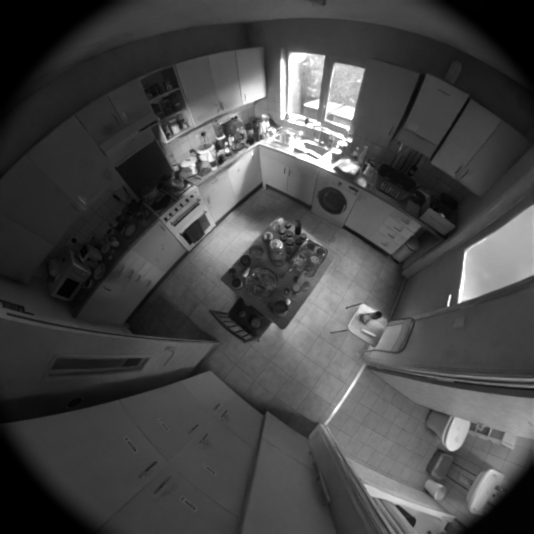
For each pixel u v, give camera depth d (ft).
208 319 6.940
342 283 7.439
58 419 0.876
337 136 6.404
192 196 6.095
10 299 2.006
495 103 1.860
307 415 5.391
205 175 6.239
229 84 4.719
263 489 1.856
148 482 1.079
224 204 8.079
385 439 4.726
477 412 2.071
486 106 2.108
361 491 1.905
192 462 1.807
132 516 0.605
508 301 1.720
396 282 7.372
